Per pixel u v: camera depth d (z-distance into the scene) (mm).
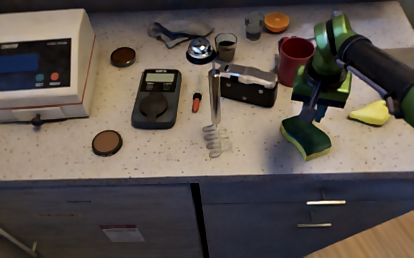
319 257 765
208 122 861
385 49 931
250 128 845
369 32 1026
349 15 1074
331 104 641
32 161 817
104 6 1117
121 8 1123
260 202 943
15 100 818
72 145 838
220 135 837
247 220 1043
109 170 794
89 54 917
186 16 1105
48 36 844
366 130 828
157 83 901
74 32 845
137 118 839
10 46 838
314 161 786
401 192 897
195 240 1121
